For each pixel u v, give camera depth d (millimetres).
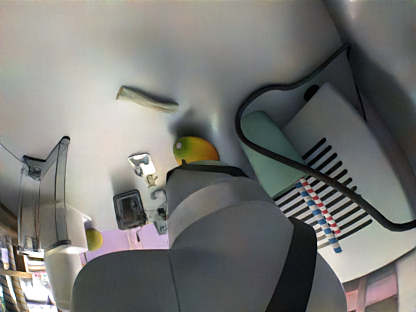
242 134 205
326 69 196
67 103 105
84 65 89
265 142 196
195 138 193
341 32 171
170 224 93
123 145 178
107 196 257
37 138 109
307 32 130
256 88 185
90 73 97
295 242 56
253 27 115
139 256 50
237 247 57
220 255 55
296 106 256
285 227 66
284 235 61
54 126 112
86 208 262
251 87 181
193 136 198
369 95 307
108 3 62
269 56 149
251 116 217
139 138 180
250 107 213
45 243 158
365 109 386
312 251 52
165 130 188
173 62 122
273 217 71
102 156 176
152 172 236
